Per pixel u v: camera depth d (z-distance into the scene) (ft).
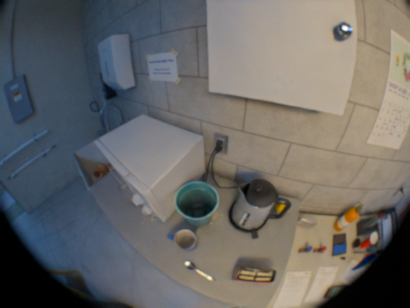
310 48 0.677
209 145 2.186
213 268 0.829
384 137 0.629
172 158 1.553
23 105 1.852
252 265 0.801
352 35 0.457
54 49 2.932
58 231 1.433
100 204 1.470
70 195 3.324
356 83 0.812
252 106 1.568
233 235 1.253
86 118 4.978
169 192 1.434
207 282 0.641
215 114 1.891
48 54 2.731
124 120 3.352
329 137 1.155
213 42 1.020
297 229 1.345
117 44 2.059
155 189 1.206
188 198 1.641
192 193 1.653
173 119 2.407
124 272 1.389
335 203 1.250
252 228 1.226
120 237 2.566
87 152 3.035
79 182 4.179
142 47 2.160
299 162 1.467
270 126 1.534
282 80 0.863
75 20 3.360
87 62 4.380
